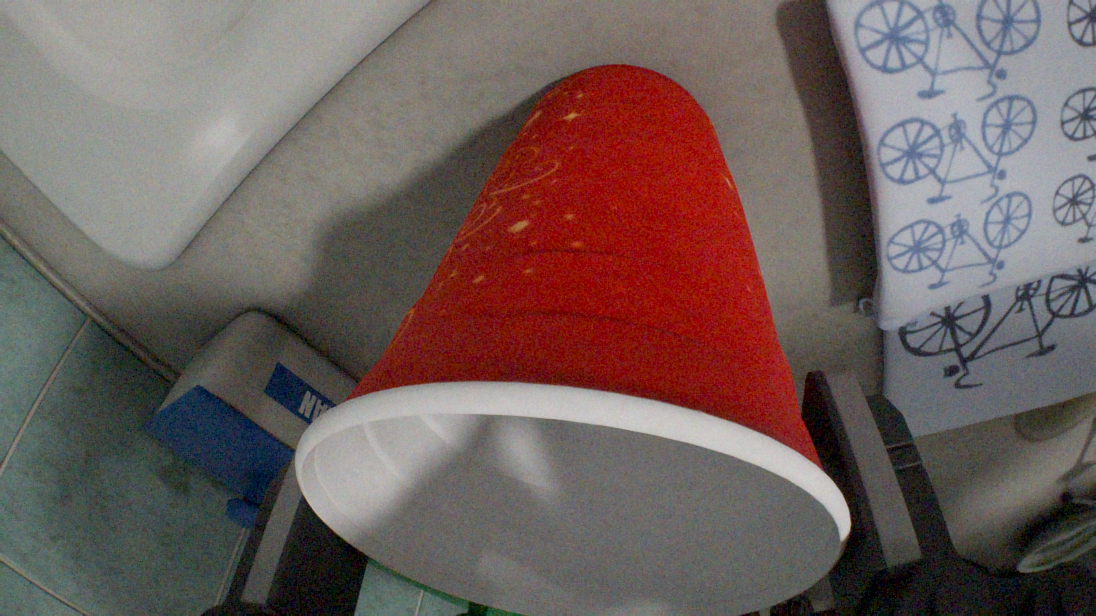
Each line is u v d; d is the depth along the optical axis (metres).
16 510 0.201
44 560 0.204
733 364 0.062
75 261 0.243
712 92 0.134
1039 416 0.194
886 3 0.091
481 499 0.115
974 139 0.107
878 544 0.057
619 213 0.081
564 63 0.137
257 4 0.126
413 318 0.079
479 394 0.052
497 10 0.129
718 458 0.107
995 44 0.087
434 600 0.399
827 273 0.168
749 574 0.090
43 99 0.154
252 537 0.087
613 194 0.084
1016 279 0.128
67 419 0.243
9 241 0.236
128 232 0.202
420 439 0.108
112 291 0.255
